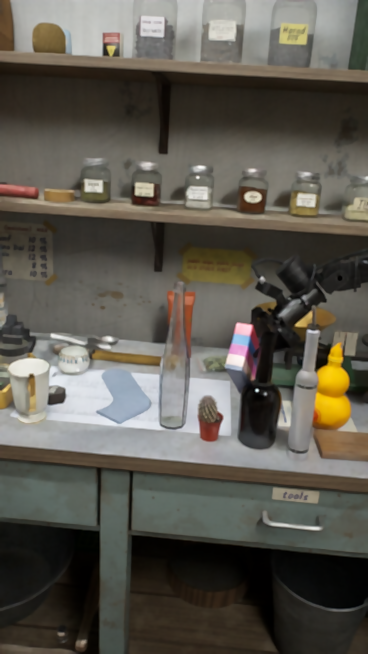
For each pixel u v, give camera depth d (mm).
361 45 1223
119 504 1072
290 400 1284
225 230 1493
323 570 1464
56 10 1345
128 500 1068
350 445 1066
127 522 1085
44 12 1348
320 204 1451
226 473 1012
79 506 1076
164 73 1189
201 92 1381
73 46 1369
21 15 1354
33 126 1441
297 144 1405
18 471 1059
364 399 1295
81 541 1707
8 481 1069
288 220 1255
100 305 1593
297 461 1031
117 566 1124
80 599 1494
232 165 1435
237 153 1424
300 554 1460
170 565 1625
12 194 1356
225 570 1619
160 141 1422
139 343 1590
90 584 1474
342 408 1120
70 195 1345
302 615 1254
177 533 1080
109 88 1395
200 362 1460
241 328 1070
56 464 1047
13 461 1052
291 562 1454
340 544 1059
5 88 1414
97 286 1574
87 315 1607
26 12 1351
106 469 1047
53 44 1217
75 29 1356
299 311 1118
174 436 1092
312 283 1112
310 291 1118
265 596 1544
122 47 1295
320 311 1380
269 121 1392
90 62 1162
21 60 1171
